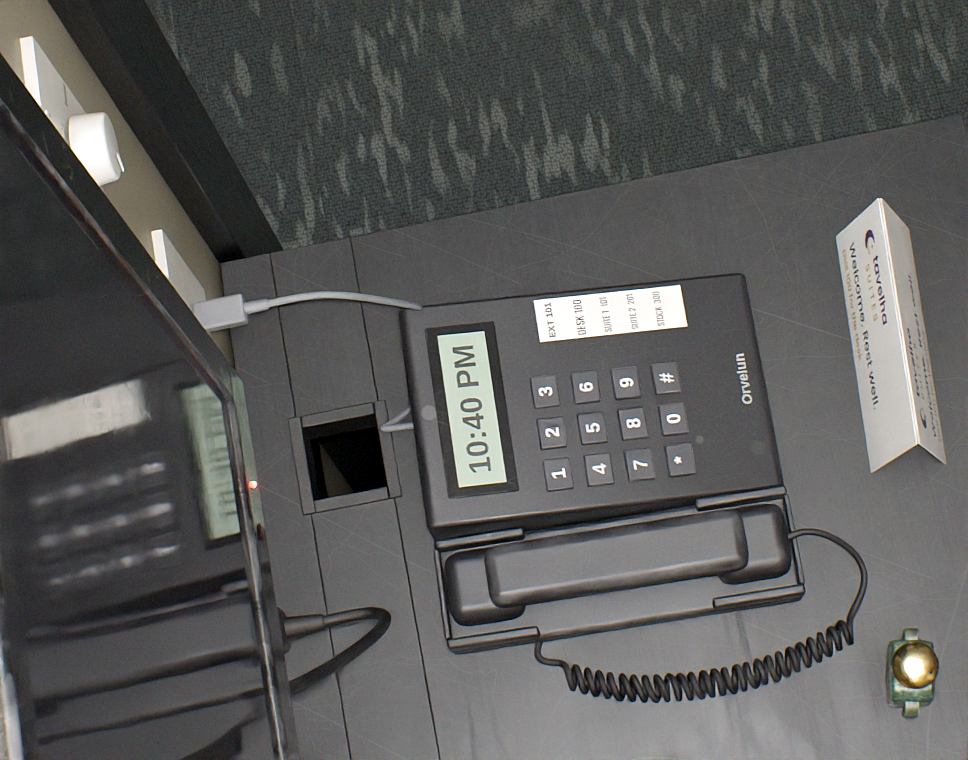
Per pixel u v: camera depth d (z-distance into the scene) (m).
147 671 0.677
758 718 1.353
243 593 0.879
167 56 1.335
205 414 0.877
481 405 1.369
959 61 2.270
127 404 0.730
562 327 1.393
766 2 2.311
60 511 0.610
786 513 1.362
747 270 1.444
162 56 1.316
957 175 1.450
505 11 2.337
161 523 0.746
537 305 1.396
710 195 1.463
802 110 2.270
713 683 1.359
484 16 2.337
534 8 2.334
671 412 1.377
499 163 2.284
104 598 0.641
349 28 2.348
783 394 1.416
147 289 0.792
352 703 1.380
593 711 1.364
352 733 1.374
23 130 0.647
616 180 2.266
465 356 1.379
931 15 2.289
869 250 1.394
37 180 0.665
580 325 1.394
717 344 1.399
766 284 1.440
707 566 1.318
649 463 1.365
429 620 1.392
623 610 1.362
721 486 1.367
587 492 1.358
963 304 1.423
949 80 2.265
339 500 1.420
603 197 1.469
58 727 0.561
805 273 1.440
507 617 1.345
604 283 1.451
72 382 0.657
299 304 1.466
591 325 1.395
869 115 2.261
